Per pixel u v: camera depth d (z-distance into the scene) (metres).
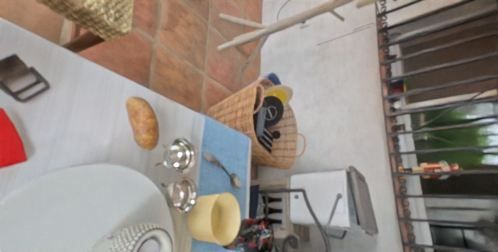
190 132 0.699
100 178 0.439
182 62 1.831
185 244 0.642
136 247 0.365
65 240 0.395
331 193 1.605
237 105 1.714
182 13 1.901
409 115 2.092
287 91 1.902
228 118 1.720
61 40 1.256
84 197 0.418
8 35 0.433
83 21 0.913
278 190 0.952
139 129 0.527
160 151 0.615
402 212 1.697
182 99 1.782
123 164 0.541
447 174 1.604
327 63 2.348
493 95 1.879
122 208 0.462
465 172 1.562
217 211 0.729
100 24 0.918
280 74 2.581
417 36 1.878
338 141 2.116
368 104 2.075
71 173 0.409
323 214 1.592
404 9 2.136
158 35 1.698
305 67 2.454
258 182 1.859
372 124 2.021
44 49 0.465
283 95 1.925
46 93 0.457
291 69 2.529
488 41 1.970
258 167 2.436
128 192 0.473
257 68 2.681
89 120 0.501
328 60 2.351
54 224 0.387
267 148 1.908
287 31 2.673
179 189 0.617
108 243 0.392
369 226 1.495
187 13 1.943
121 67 1.462
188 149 0.618
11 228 0.354
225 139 0.808
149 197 0.505
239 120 1.643
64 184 0.400
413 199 1.919
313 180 1.690
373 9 2.265
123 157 0.542
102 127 0.518
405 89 1.911
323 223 1.592
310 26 2.544
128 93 0.570
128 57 1.505
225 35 2.293
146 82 1.573
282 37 2.686
